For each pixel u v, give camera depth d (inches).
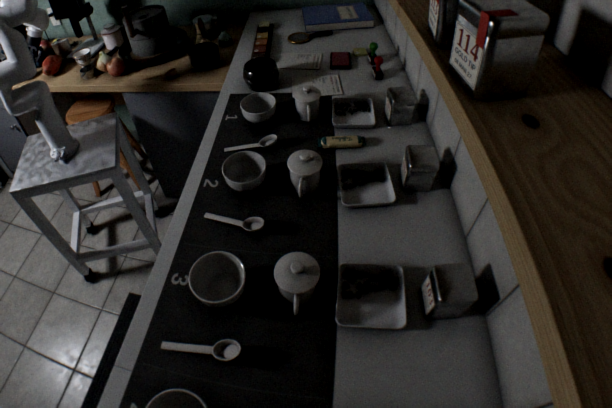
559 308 4.01
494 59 8.71
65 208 73.70
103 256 53.10
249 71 42.39
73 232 57.74
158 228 65.49
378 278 18.27
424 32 14.34
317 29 50.77
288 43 49.35
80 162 45.54
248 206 26.36
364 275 18.99
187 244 24.18
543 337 3.99
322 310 17.79
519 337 10.44
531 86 9.51
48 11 74.82
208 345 17.20
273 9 62.05
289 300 18.14
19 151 75.96
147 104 54.92
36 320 49.23
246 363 15.86
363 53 42.29
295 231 23.40
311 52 45.82
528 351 9.46
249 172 29.20
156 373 15.95
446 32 12.36
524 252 5.35
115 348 44.25
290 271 18.04
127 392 15.00
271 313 18.36
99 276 56.97
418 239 20.11
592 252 4.51
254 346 16.70
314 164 25.17
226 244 23.62
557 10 10.75
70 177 43.20
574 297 4.02
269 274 20.82
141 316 19.45
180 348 17.05
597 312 3.56
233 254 22.76
